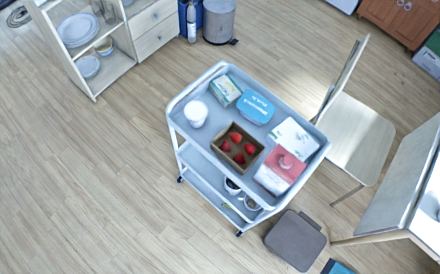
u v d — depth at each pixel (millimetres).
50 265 1322
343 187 1579
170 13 1710
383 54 2056
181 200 1515
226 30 1854
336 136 1210
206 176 1149
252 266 1385
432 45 1841
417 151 1012
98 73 1761
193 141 824
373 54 2045
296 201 1536
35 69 1847
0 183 1487
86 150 1607
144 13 1522
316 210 1518
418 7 1694
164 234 1435
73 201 1477
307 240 1220
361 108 1280
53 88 1781
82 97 1757
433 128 989
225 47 1972
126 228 1437
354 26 2170
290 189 770
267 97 932
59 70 1845
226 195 1120
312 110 1786
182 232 1444
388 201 976
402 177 997
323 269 1381
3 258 1308
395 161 1184
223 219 1482
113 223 1443
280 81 1868
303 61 1956
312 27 2118
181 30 1953
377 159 1172
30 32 2008
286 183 671
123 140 1644
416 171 910
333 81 1897
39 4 1008
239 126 847
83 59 1763
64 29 1395
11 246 1341
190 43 1975
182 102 876
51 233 1394
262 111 863
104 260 1359
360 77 1931
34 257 1330
